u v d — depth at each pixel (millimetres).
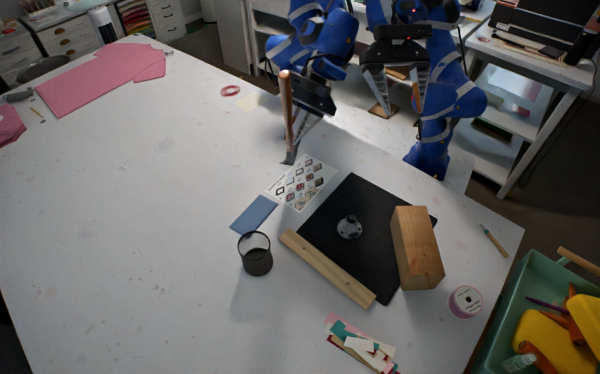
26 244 867
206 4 3760
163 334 700
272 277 797
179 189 1002
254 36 2674
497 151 2048
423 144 1089
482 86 1922
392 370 632
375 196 956
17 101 1442
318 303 748
